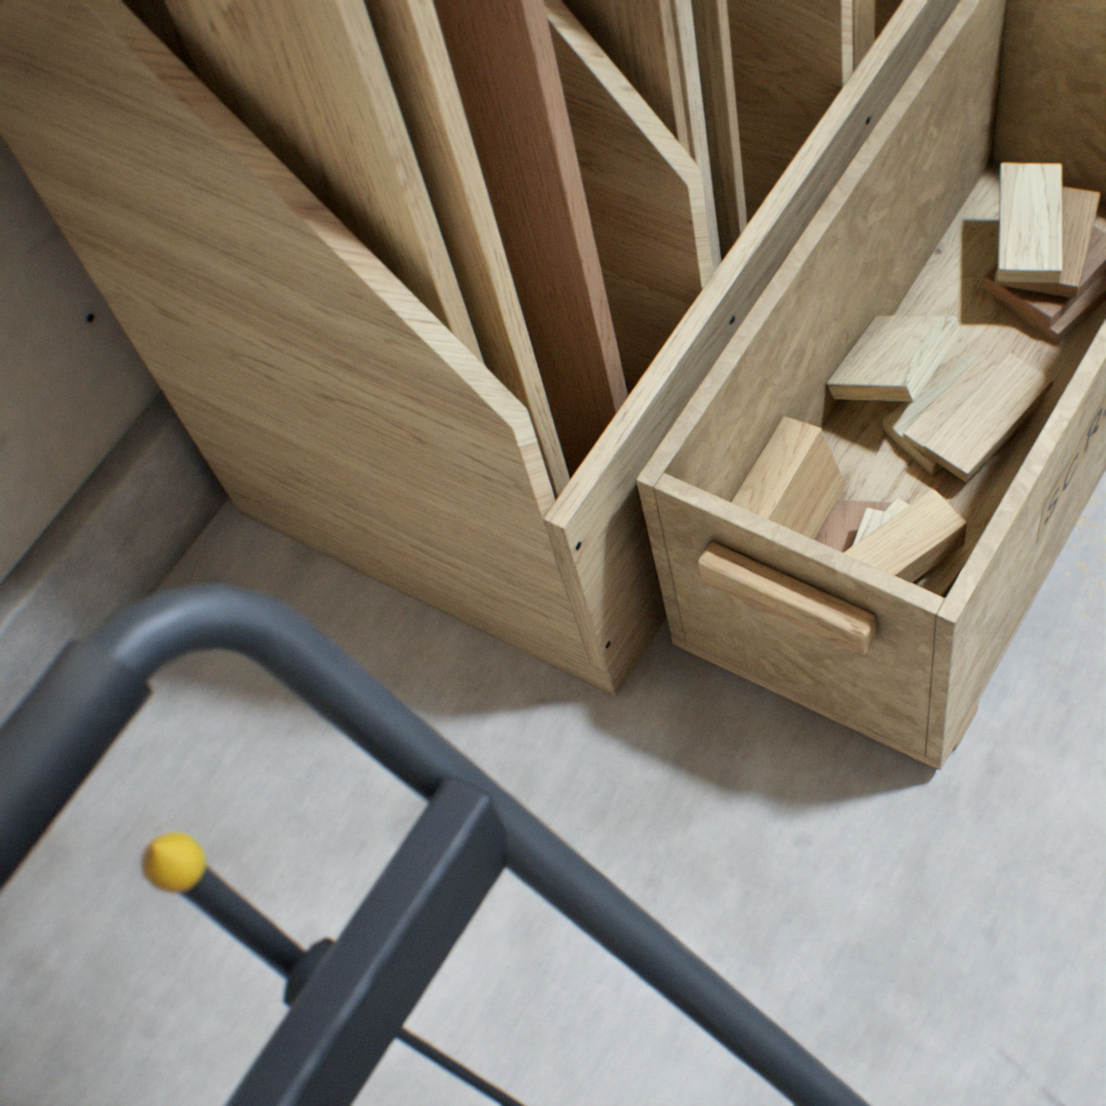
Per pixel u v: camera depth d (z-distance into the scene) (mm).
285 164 1114
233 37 1017
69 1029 1446
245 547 1644
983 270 1703
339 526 1543
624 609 1481
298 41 986
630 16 1206
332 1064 584
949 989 1429
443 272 1152
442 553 1468
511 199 1213
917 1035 1413
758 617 1408
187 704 1574
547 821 1509
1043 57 1609
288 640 573
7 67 1111
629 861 1490
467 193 1103
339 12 942
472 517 1364
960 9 1502
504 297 1204
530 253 1262
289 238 1114
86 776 533
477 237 1140
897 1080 1398
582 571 1360
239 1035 1438
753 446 1472
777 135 1566
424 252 1121
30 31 1055
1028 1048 1405
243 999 1451
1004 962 1437
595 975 1447
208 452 1553
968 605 1260
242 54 1028
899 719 1440
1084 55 1582
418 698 1567
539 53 1065
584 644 1484
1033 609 1579
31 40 1064
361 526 1514
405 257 1139
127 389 1516
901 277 1652
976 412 1579
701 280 1373
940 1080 1397
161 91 1036
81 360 1448
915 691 1376
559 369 1392
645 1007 1433
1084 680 1546
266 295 1206
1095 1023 1411
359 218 1125
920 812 1498
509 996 1442
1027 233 1610
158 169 1125
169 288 1282
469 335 1219
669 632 1585
